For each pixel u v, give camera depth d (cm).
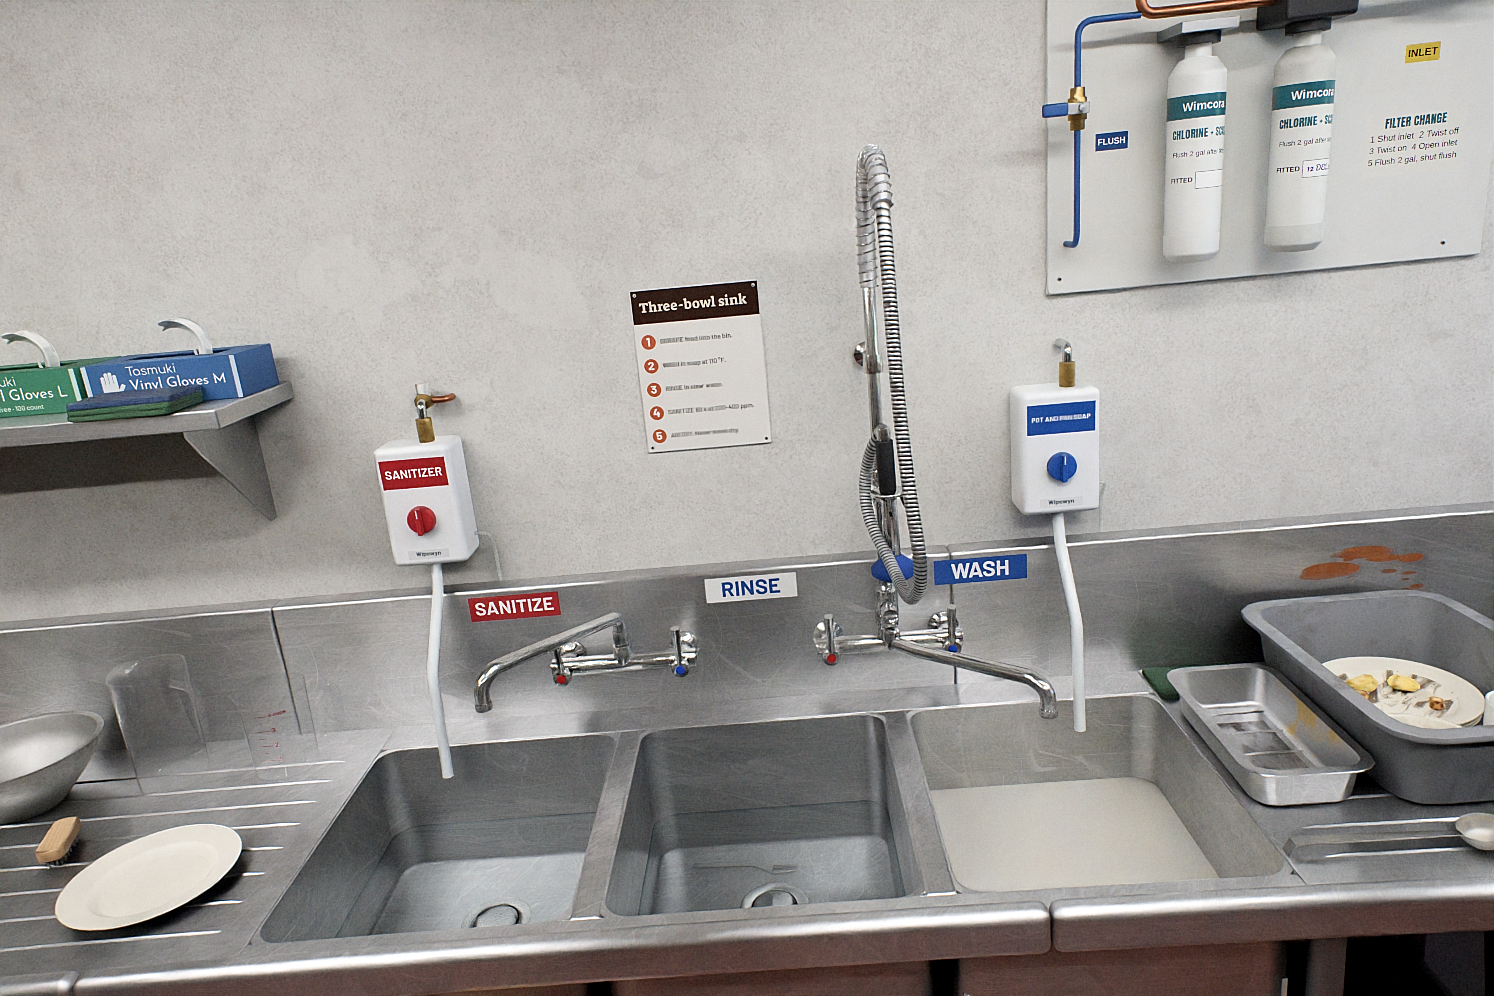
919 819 145.7
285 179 165.8
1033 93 160.6
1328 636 174.1
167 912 141.8
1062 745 177.3
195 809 166.1
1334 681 147.6
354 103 162.4
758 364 172.7
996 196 165.0
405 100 162.2
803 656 182.4
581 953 124.5
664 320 170.8
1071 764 178.3
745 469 178.4
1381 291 168.4
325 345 173.3
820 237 167.1
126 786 176.0
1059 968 132.0
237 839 153.5
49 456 179.5
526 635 182.0
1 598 187.1
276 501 181.2
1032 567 177.0
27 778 162.2
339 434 177.6
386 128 163.4
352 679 184.8
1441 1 155.3
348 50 160.3
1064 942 123.0
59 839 155.6
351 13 158.8
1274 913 121.4
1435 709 157.7
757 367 172.8
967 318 170.5
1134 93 159.3
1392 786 140.9
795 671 183.2
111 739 188.9
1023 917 122.5
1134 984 132.5
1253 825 139.4
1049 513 171.1
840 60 159.6
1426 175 162.2
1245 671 166.8
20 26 160.1
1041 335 171.1
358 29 159.4
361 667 184.2
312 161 165.0
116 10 159.2
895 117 161.8
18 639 183.4
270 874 147.7
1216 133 151.9
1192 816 160.9
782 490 179.3
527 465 178.7
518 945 125.3
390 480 170.5
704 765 179.5
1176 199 155.8
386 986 126.1
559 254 168.5
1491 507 174.3
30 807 166.5
